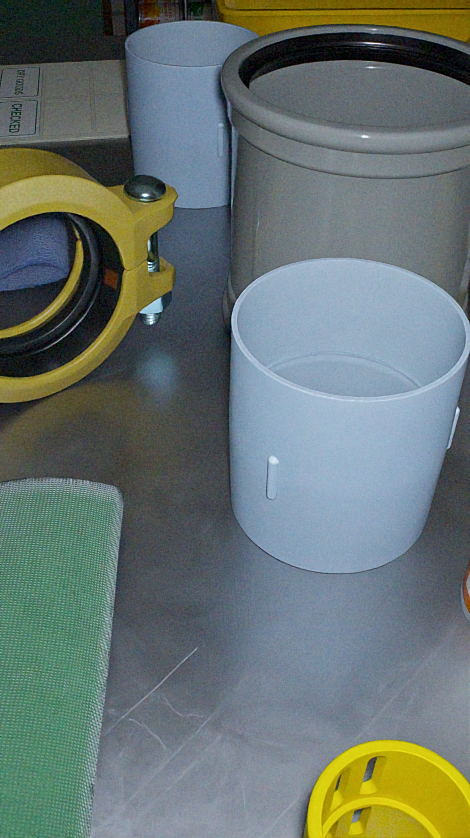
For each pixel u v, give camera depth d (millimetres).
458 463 508
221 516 475
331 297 460
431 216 481
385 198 467
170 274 562
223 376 566
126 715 385
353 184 463
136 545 459
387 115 596
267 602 432
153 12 2142
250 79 517
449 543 462
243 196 520
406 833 329
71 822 326
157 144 701
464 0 1025
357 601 433
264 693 395
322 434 378
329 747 375
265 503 429
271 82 561
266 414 390
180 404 544
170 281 565
